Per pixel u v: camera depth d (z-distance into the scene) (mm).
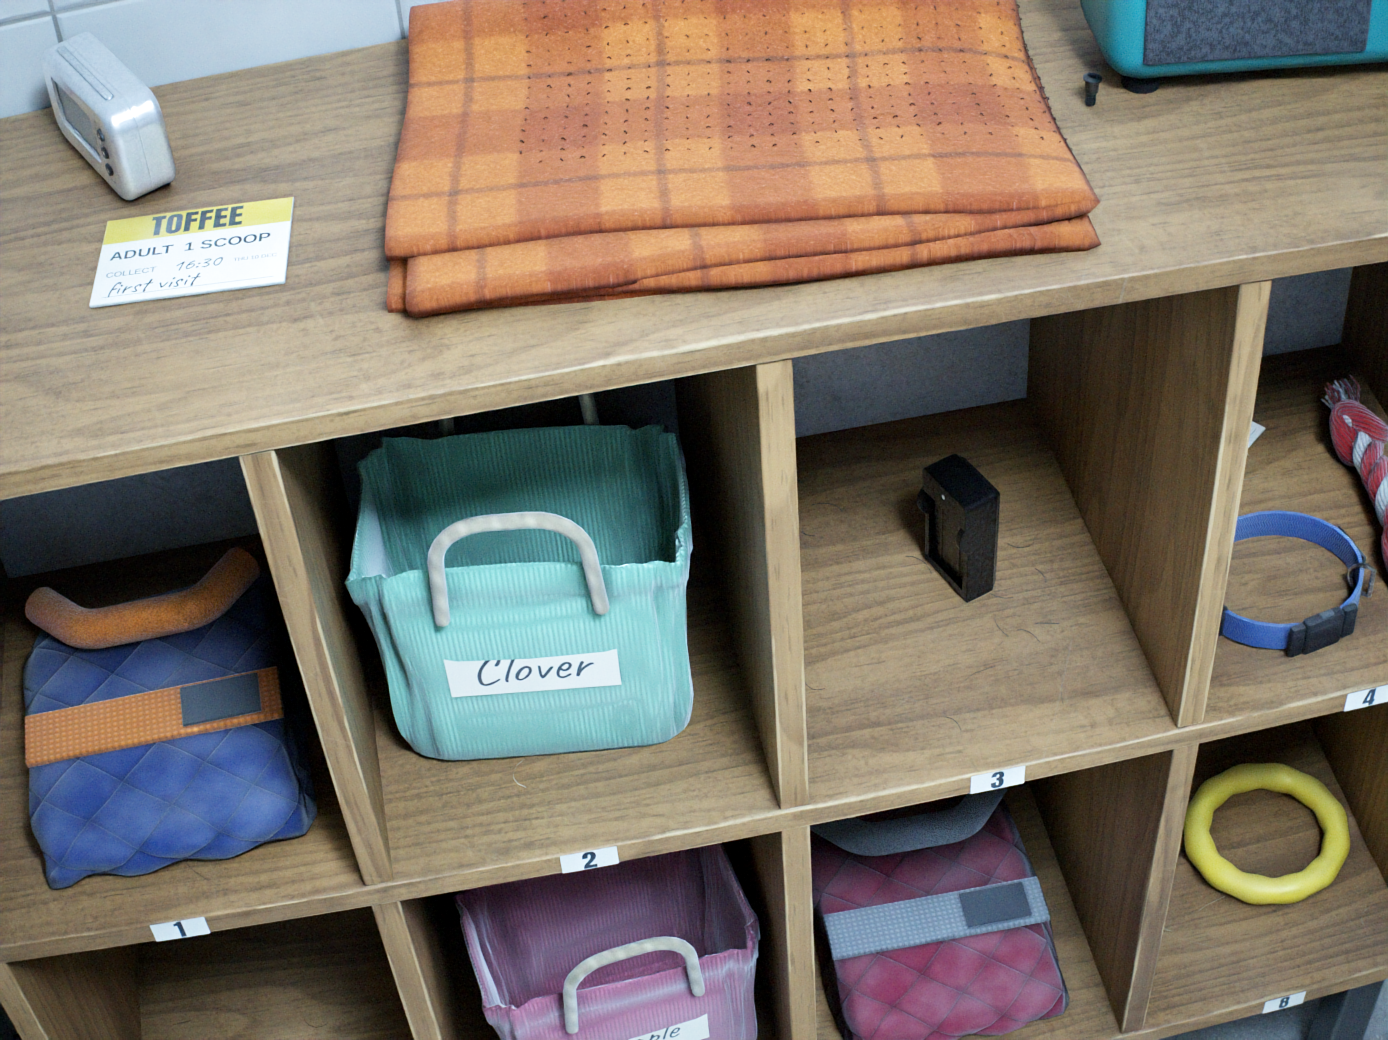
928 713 1304
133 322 1045
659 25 1155
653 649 1225
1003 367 1485
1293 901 1590
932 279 1027
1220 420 1110
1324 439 1458
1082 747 1276
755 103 1110
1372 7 1091
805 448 1484
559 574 1186
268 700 1275
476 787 1285
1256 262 1031
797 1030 1432
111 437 982
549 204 1050
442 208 1054
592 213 1042
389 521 1293
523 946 1530
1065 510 1424
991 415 1497
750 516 1147
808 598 1381
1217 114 1118
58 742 1259
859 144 1074
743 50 1145
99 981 1474
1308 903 1600
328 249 1077
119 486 1405
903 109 1097
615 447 1274
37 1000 1283
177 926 1226
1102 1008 1548
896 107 1099
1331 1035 1671
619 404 1441
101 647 1313
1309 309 1502
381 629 1213
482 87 1133
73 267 1084
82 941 1221
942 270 1031
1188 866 1637
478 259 1030
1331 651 1316
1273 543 1388
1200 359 1124
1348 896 1601
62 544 1429
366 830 1199
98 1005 1454
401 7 1214
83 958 1440
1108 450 1328
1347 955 1561
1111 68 1156
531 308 1030
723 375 1155
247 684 1283
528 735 1278
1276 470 1438
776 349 1012
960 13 1144
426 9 1166
